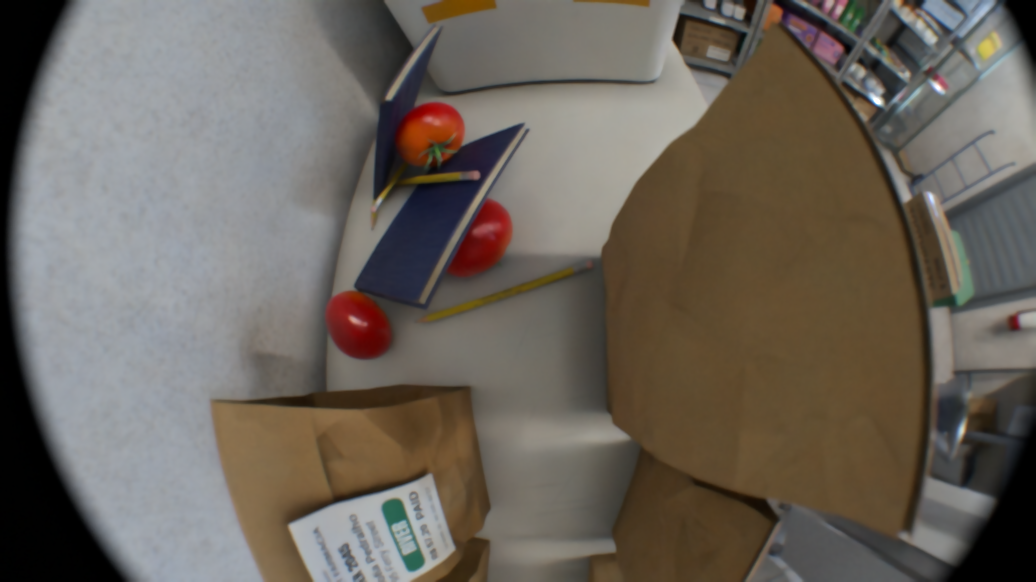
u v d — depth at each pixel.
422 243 0.210
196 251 0.104
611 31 0.270
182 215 0.086
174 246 0.078
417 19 0.240
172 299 0.072
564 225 0.299
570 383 0.247
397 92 0.183
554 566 0.162
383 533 0.071
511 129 0.266
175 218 0.078
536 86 0.376
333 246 0.325
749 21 0.923
